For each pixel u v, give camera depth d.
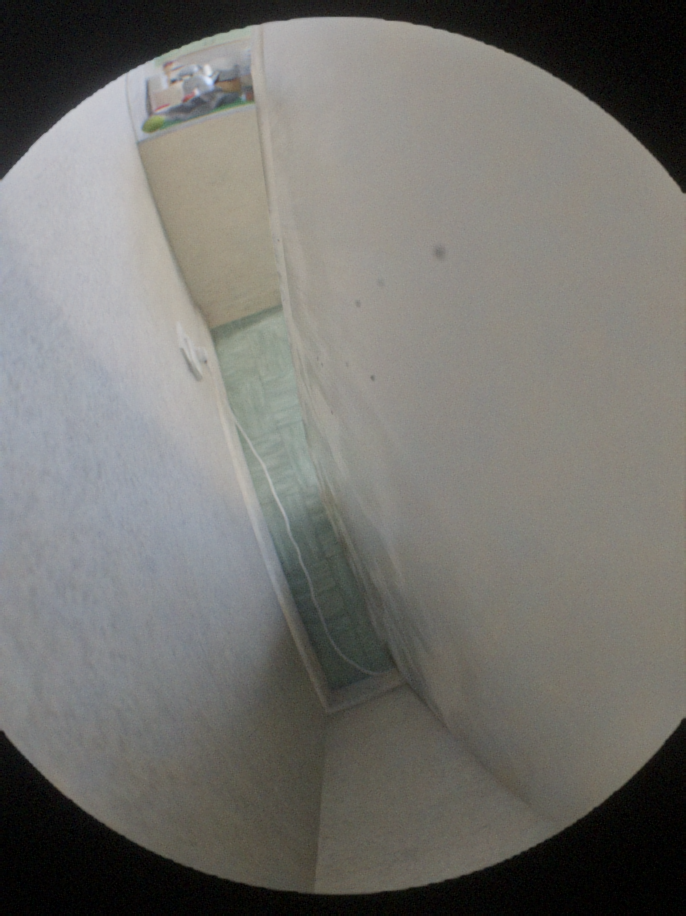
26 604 0.107
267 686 0.439
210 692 0.265
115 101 0.283
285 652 0.667
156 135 0.556
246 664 0.403
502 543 0.121
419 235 0.099
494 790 0.231
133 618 0.208
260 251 1.144
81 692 0.114
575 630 0.084
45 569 0.135
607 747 0.060
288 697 0.513
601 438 0.062
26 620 0.102
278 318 1.402
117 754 0.106
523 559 0.109
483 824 0.171
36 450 0.159
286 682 0.553
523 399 0.086
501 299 0.078
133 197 0.516
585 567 0.077
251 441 1.201
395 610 0.435
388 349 0.166
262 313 1.414
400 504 0.243
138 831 0.058
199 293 1.200
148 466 0.354
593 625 0.075
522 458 0.095
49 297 0.195
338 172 0.129
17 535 0.120
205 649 0.307
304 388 0.536
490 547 0.132
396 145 0.082
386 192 0.104
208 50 0.978
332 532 1.094
